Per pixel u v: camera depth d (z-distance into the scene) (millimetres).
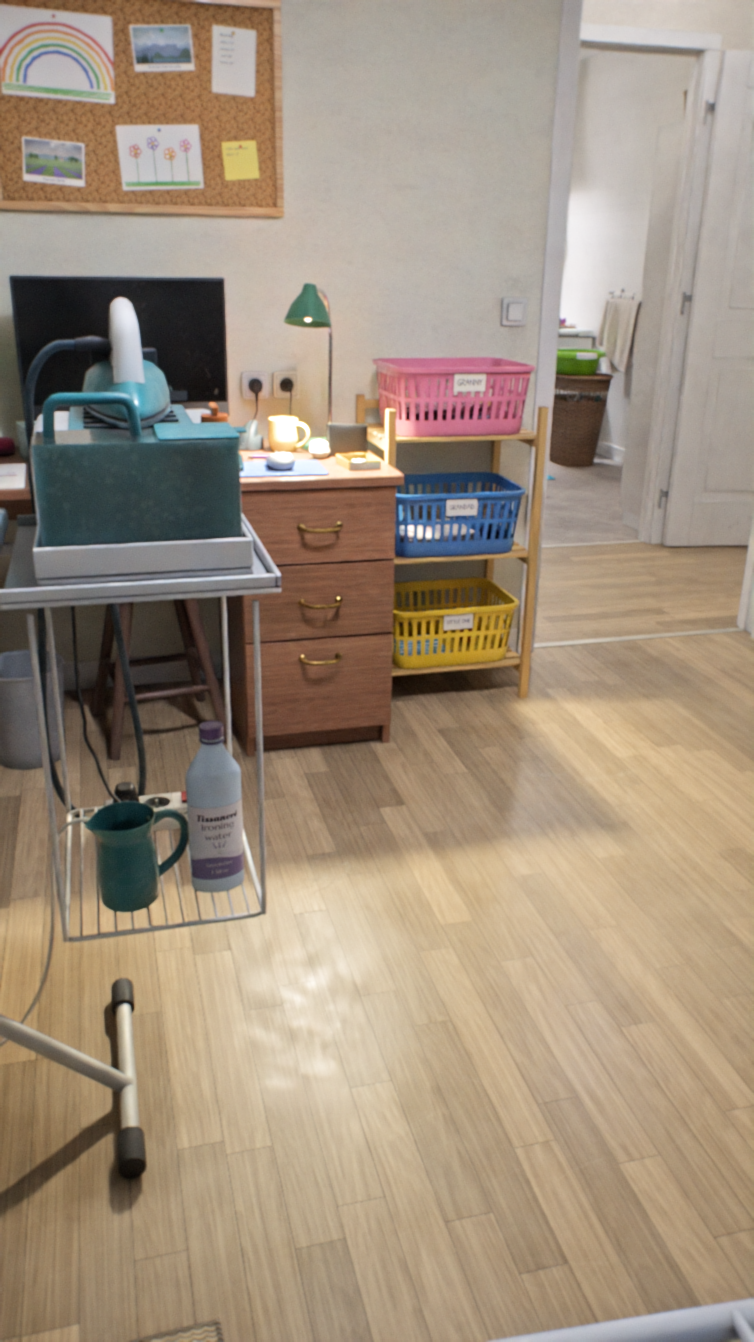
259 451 2855
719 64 4231
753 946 2037
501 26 2826
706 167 4370
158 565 1214
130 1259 1382
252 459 2740
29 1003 1850
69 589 1190
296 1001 1866
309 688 2728
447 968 1960
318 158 2829
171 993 1881
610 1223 1445
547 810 2530
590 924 2097
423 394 2784
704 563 4640
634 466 5165
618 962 1984
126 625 2684
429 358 3038
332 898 2168
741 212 4370
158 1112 1620
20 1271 1363
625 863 2312
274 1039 1775
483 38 2826
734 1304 322
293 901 2156
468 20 2800
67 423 1348
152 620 3177
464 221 2986
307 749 2823
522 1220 1447
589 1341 304
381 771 2709
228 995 1879
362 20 2736
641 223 6472
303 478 2515
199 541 1217
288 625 2650
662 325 4670
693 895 2199
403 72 2806
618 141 6664
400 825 2452
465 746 2856
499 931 2070
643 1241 1419
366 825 2450
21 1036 1543
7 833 2391
